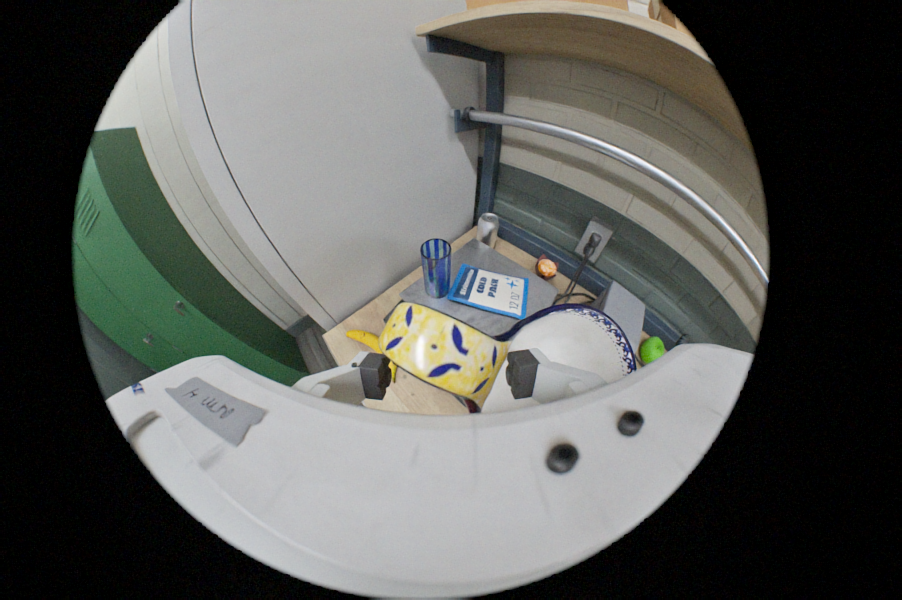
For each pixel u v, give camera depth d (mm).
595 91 231
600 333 95
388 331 67
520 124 295
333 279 441
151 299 251
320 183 311
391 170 400
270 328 1024
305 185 294
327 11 129
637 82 134
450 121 427
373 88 271
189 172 434
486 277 458
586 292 470
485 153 538
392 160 388
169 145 293
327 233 373
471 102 432
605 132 270
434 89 346
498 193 634
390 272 575
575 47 150
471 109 359
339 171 324
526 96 368
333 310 489
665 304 271
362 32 188
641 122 183
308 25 132
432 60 296
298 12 105
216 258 701
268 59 135
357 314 510
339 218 376
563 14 72
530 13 96
